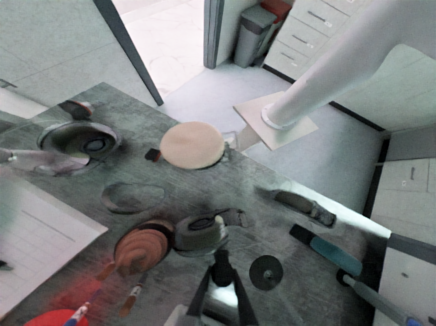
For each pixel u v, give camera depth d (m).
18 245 0.131
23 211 0.139
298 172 1.258
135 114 0.212
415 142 1.273
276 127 0.333
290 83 1.645
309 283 0.184
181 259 0.164
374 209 1.160
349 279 0.192
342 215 0.227
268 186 0.217
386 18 0.119
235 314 0.157
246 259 0.178
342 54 0.159
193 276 0.161
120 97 0.216
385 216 1.069
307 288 0.181
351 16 0.932
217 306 0.156
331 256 0.138
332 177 1.318
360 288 0.169
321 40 1.119
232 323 0.154
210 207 0.190
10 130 0.171
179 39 1.507
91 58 0.584
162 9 1.585
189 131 0.096
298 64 1.368
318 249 0.152
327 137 1.477
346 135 1.548
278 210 0.208
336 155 1.420
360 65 0.156
